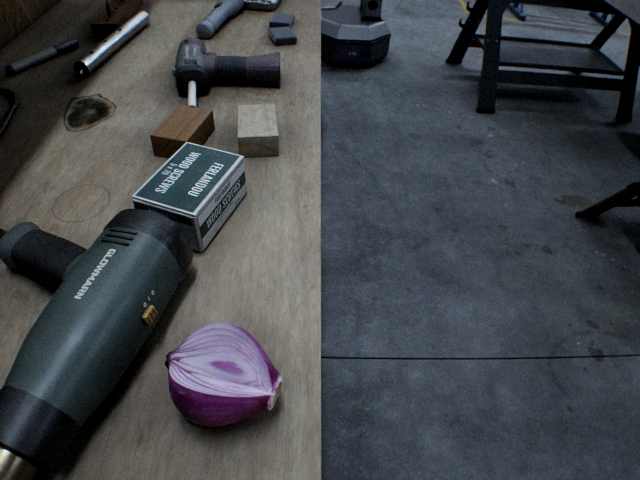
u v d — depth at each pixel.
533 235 1.787
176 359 0.311
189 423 0.317
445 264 1.652
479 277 1.615
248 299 0.399
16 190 0.483
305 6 0.942
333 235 1.726
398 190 1.938
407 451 1.168
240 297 0.400
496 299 1.548
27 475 0.251
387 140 2.205
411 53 2.974
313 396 0.339
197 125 0.537
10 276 0.399
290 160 0.546
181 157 0.455
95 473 0.286
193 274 0.415
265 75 0.655
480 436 1.203
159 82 0.671
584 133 2.391
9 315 0.369
